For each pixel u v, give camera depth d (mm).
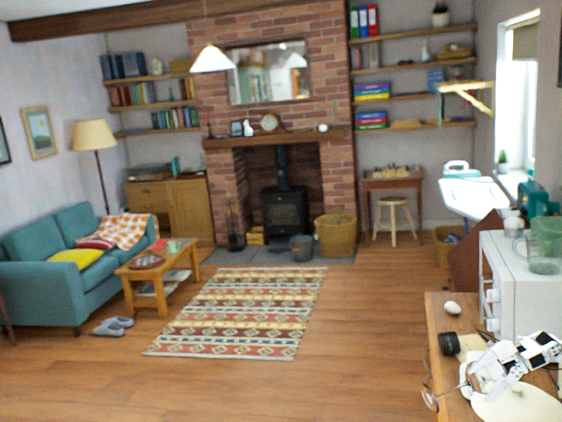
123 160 6146
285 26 4945
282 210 5795
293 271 4787
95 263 4267
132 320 4044
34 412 3070
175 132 5998
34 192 4671
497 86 3872
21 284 3897
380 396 2866
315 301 4125
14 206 4430
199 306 4254
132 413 2954
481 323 1633
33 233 4190
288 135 5059
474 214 3057
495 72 3915
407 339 3423
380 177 5096
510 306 1461
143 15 4137
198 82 5302
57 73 5052
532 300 1441
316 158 5652
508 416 1123
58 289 3826
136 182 5836
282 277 4674
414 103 5275
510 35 3762
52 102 4961
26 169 4586
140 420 2883
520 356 981
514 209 2568
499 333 1542
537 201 2181
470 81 4571
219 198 5604
